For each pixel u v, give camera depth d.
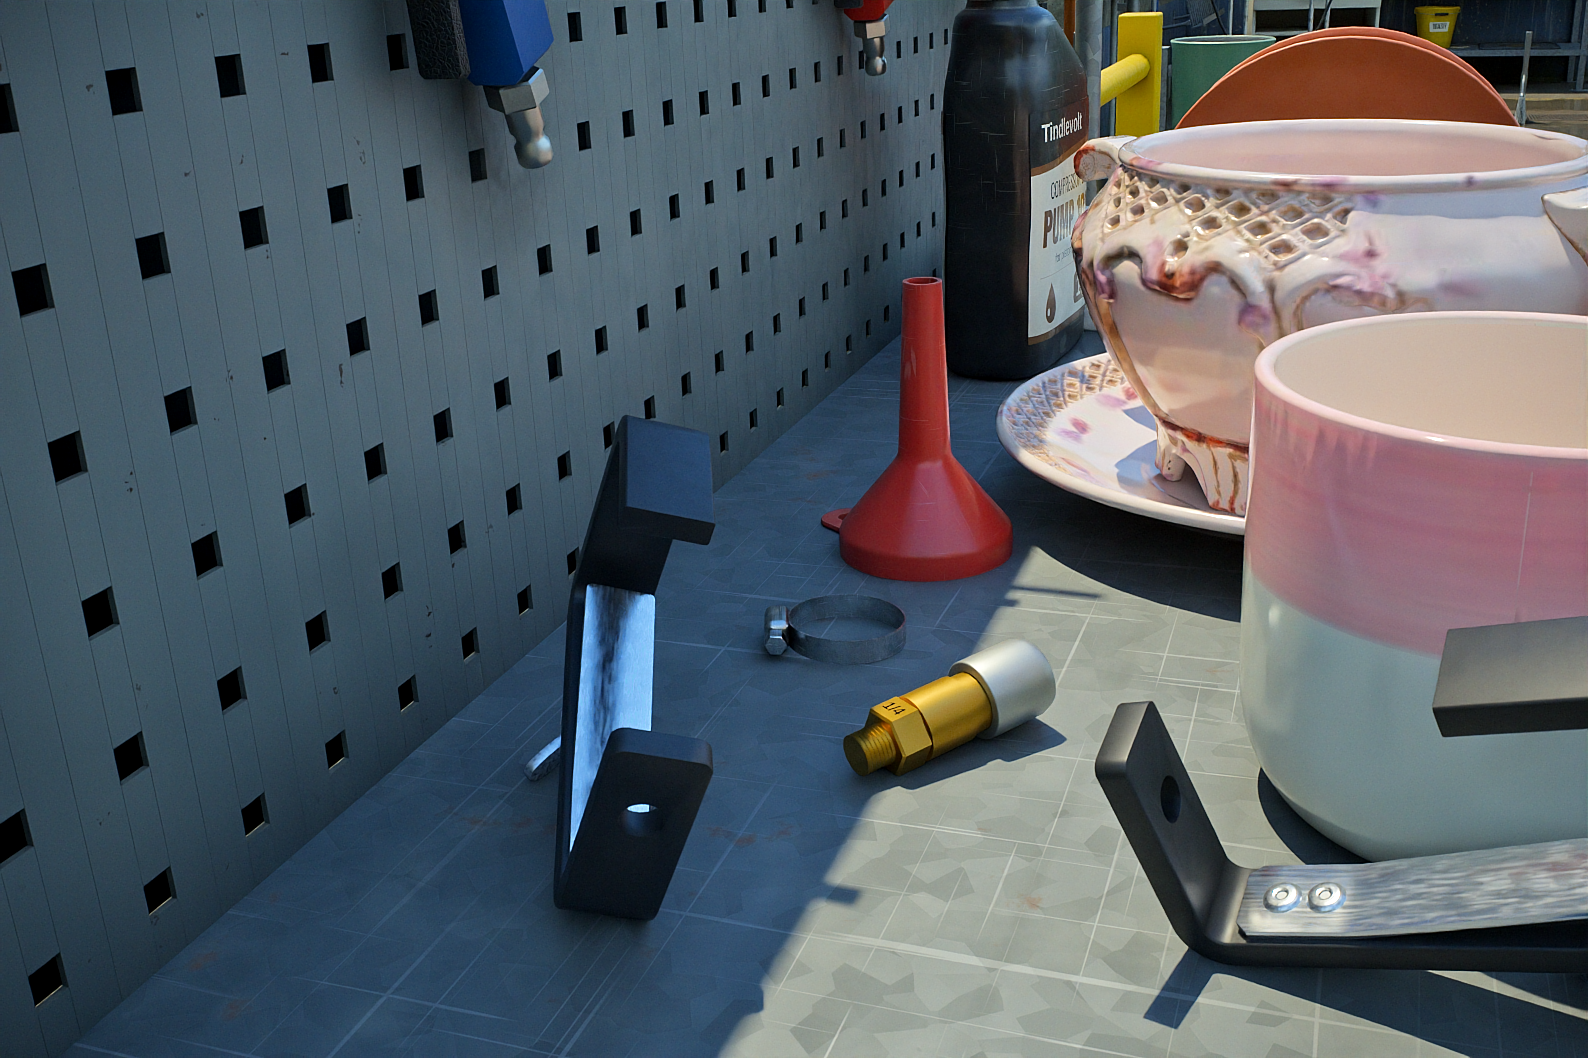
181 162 0.380
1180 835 0.372
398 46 0.494
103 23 0.352
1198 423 0.623
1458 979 0.370
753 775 0.476
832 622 0.579
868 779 0.470
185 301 0.385
